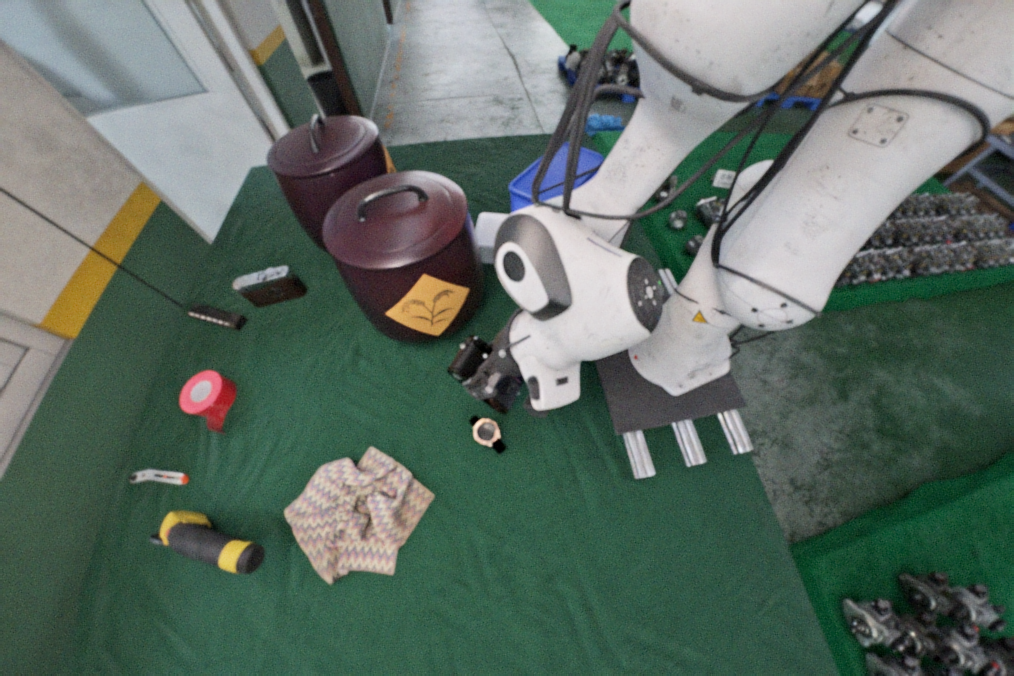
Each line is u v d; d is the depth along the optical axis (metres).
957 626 0.917
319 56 3.779
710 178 2.214
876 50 0.185
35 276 0.457
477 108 2.940
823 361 1.638
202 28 0.989
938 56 0.155
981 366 1.643
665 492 0.541
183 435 0.562
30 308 0.447
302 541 0.475
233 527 0.490
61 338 0.500
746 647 0.424
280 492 0.523
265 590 0.448
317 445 0.567
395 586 0.463
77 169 0.530
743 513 0.522
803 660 0.412
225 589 0.445
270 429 0.577
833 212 0.238
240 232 0.847
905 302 1.882
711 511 0.525
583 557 0.491
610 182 0.314
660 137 0.250
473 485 0.544
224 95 1.181
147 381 0.643
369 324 0.700
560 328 0.308
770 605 0.451
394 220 0.475
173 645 0.402
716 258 0.374
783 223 0.265
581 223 0.293
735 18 0.120
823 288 0.260
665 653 0.423
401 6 5.117
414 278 0.477
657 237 1.917
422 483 0.543
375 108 2.948
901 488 1.297
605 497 0.538
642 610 0.452
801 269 0.258
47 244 0.477
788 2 0.110
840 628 0.935
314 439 0.572
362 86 2.601
